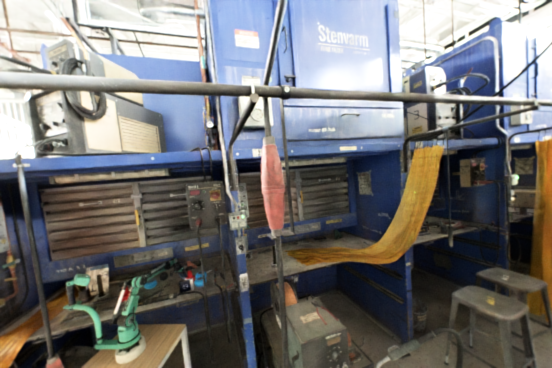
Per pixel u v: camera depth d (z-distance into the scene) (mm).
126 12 3252
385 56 1532
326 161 1672
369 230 2056
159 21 3542
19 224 1328
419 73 1946
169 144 2077
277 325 1327
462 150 2382
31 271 1376
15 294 1197
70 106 1069
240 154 1248
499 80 2026
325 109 1395
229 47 1204
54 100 1127
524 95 2106
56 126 1137
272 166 597
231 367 1737
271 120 1223
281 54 1286
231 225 1193
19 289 1280
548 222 2705
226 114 1216
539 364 1524
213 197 1330
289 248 2054
